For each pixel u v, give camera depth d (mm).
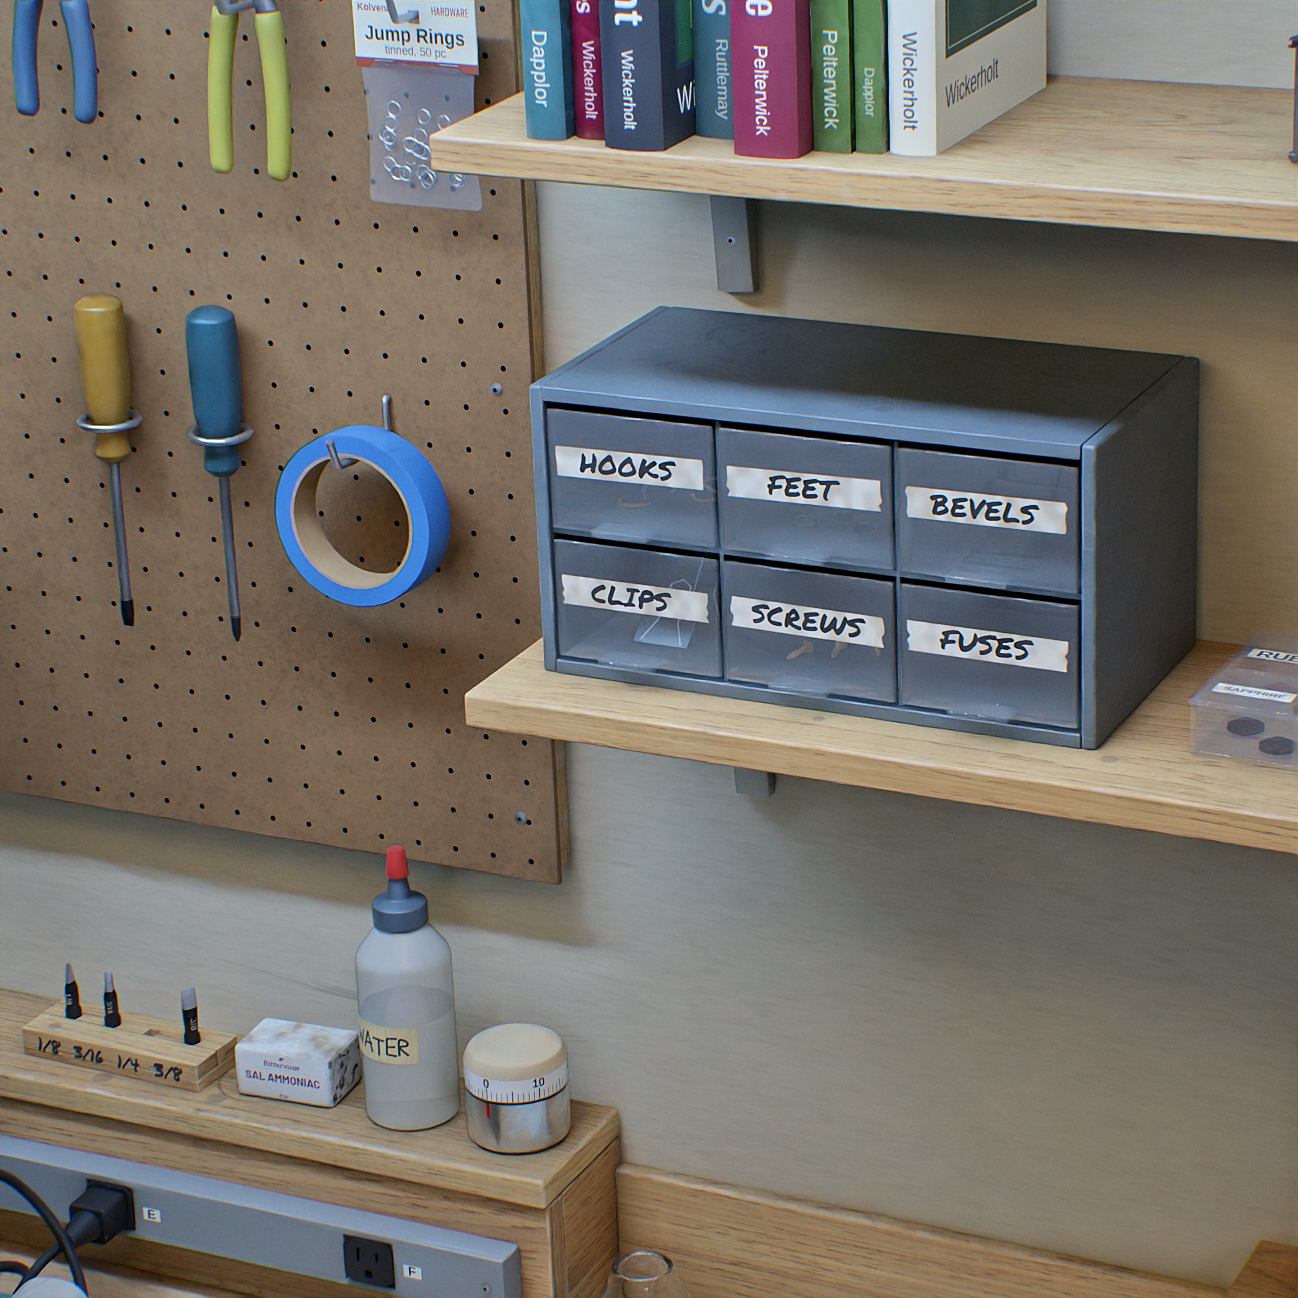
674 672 2007
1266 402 1985
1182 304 1987
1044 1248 2228
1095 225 1763
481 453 2179
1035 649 1901
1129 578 1920
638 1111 2325
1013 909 2158
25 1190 2321
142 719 2357
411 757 2276
